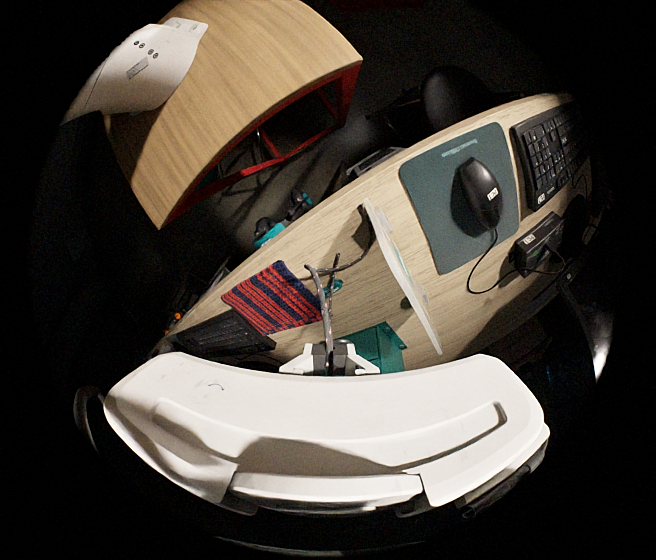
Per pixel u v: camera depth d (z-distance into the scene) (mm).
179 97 123
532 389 1651
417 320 354
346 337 389
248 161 1029
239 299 339
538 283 273
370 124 861
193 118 147
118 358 3432
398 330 377
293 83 132
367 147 946
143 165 175
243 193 1160
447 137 160
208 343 473
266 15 62
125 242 1509
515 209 188
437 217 221
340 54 107
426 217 223
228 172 1071
